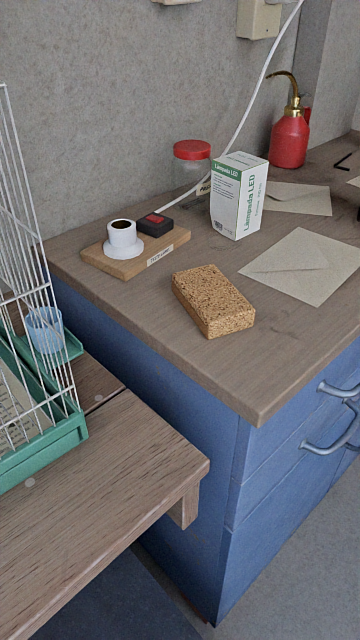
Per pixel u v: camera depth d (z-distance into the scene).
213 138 0.858
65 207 0.696
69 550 0.391
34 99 0.582
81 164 0.679
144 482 0.442
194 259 0.648
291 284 0.597
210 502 0.642
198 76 0.758
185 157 0.698
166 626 0.652
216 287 0.545
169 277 0.612
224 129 0.868
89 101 0.638
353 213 0.763
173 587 1.091
